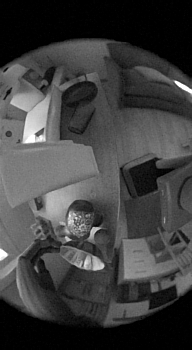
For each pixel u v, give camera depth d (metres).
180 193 0.150
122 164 0.858
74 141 0.235
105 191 0.235
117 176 0.216
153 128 0.620
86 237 0.198
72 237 0.186
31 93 0.094
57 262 0.630
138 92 0.326
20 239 0.344
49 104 0.149
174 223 0.166
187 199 0.112
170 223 0.175
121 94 0.416
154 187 0.574
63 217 0.314
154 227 0.831
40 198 0.344
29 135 0.192
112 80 0.352
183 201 0.130
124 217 0.964
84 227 0.177
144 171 0.585
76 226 0.174
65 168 0.154
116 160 0.208
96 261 0.270
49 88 0.132
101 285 0.431
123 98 0.476
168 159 0.349
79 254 0.258
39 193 0.116
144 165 0.576
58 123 0.214
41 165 0.123
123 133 0.773
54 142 0.153
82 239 0.189
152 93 0.263
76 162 0.172
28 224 0.460
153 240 0.855
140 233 0.920
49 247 0.088
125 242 0.911
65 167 0.154
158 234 0.814
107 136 0.201
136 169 0.607
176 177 0.152
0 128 0.062
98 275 0.702
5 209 0.300
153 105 0.430
